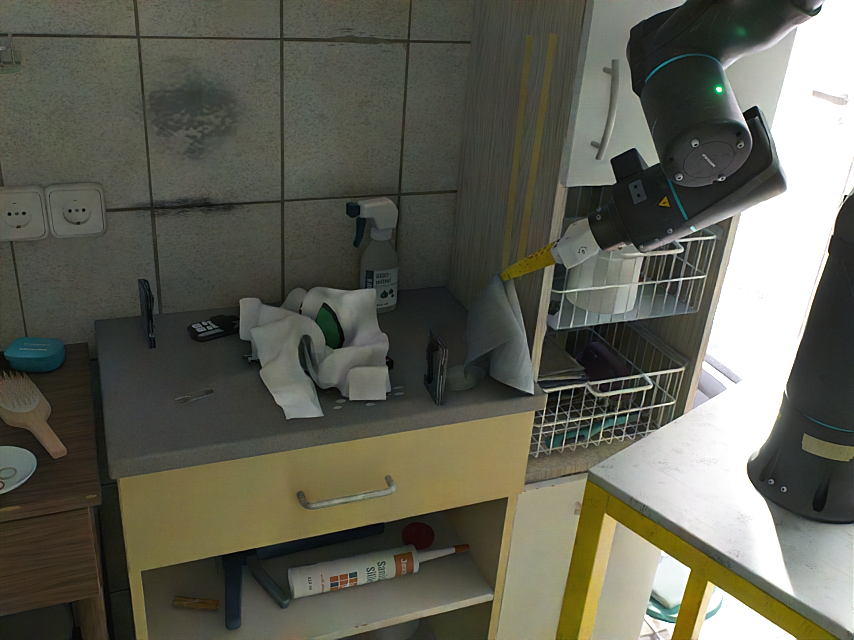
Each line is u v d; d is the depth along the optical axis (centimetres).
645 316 134.6
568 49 109.4
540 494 140.0
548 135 116.5
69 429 113.2
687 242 141.0
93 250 129.0
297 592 136.6
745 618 200.2
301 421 111.8
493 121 131.4
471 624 154.5
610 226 106.7
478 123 136.4
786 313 319.8
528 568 147.4
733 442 116.3
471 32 135.6
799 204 309.1
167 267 134.5
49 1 112.0
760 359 232.0
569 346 173.0
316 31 126.6
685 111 92.3
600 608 160.7
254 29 123.2
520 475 130.0
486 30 130.3
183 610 134.9
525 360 119.1
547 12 113.2
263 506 114.2
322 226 141.3
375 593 141.2
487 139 134.0
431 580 144.8
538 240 122.3
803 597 90.3
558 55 111.8
